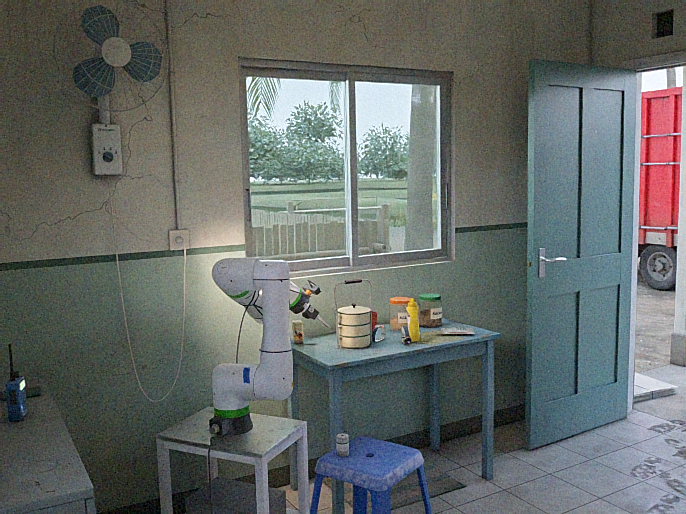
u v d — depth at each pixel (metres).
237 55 2.891
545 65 3.326
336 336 3.156
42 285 2.581
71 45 2.554
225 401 2.481
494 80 3.627
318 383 3.244
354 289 3.298
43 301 2.588
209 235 2.902
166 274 2.823
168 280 2.829
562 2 3.832
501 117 3.676
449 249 3.614
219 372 2.495
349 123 3.243
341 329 2.922
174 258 2.834
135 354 2.787
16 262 2.528
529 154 3.362
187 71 2.789
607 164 3.670
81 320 2.666
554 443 3.615
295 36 3.019
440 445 3.632
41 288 2.580
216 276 2.478
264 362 2.454
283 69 3.084
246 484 2.680
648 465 3.308
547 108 3.359
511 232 3.790
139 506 2.853
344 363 2.716
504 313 3.819
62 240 2.603
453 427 3.705
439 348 2.957
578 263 3.591
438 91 3.504
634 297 3.955
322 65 3.133
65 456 1.460
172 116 2.759
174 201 2.812
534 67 3.287
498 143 3.681
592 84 3.527
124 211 2.713
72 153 2.593
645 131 7.875
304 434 2.603
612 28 3.833
